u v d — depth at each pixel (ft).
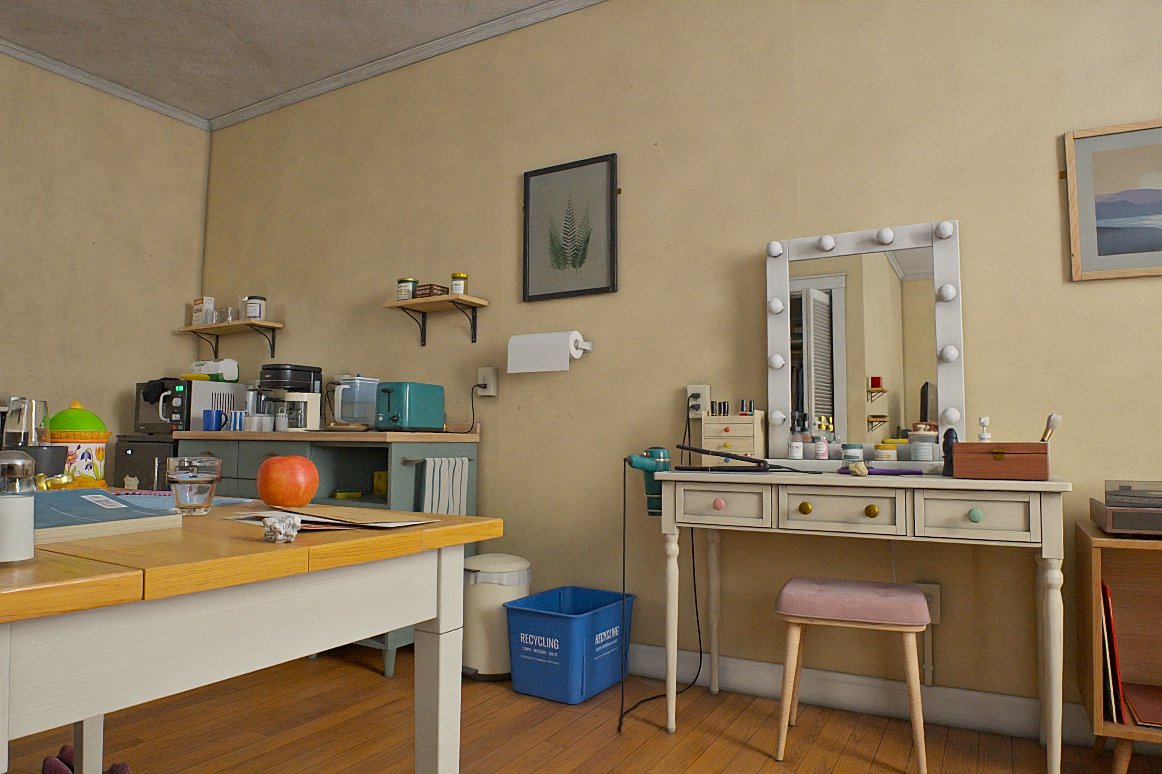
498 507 9.827
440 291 10.075
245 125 13.171
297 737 6.650
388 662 8.453
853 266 7.541
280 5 9.871
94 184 11.814
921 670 7.194
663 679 8.461
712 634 8.009
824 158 8.022
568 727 7.016
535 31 10.085
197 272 13.408
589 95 9.578
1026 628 6.775
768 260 7.961
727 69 8.650
